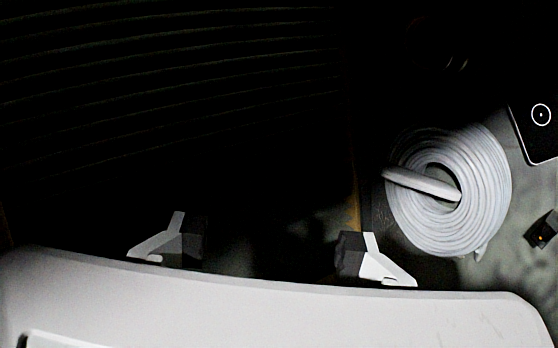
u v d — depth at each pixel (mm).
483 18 405
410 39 461
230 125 492
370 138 610
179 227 168
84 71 392
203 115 464
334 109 618
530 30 381
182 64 441
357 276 176
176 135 459
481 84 431
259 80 532
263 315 121
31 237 365
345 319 123
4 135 351
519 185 441
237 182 528
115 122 426
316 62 561
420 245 515
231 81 509
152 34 412
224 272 518
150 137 451
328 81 612
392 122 571
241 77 503
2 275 111
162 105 433
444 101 497
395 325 122
